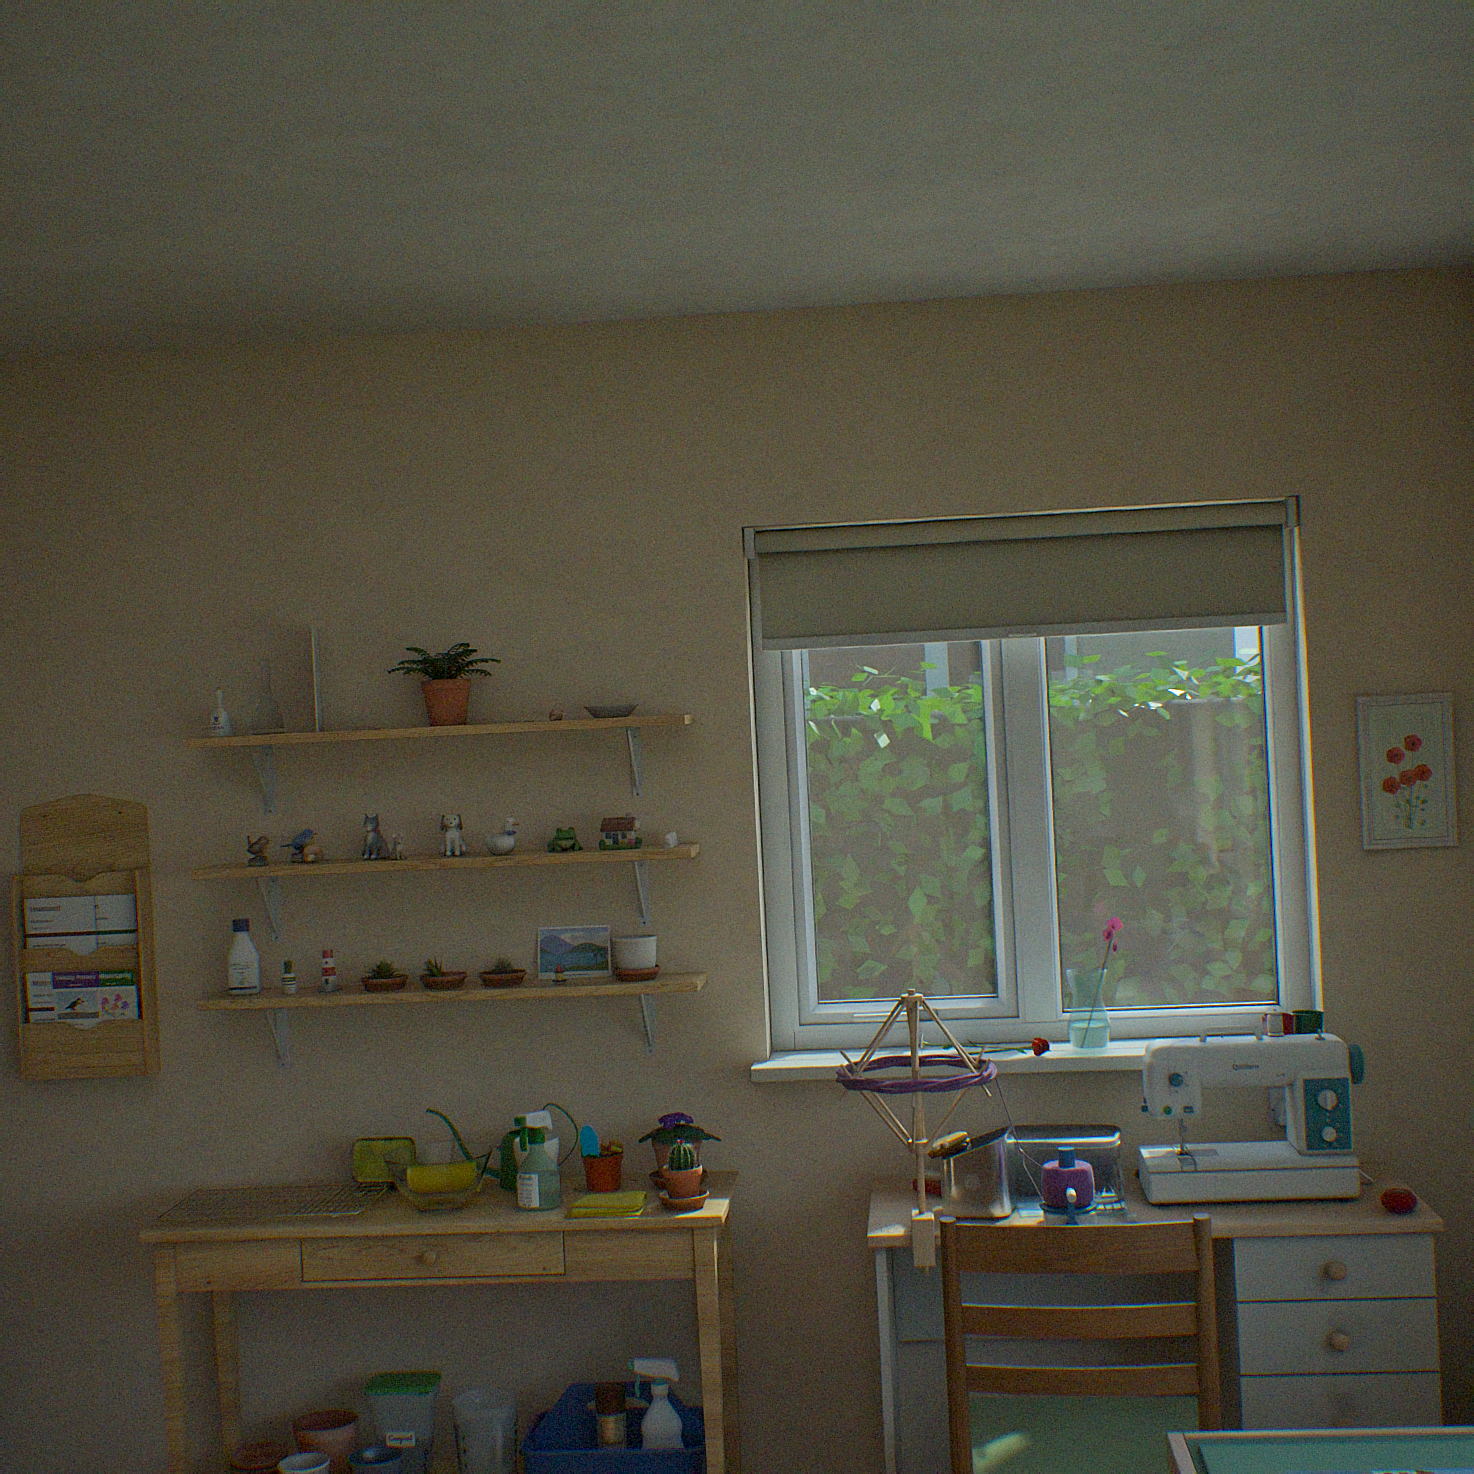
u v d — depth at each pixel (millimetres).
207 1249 4036
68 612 4425
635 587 4324
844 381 4281
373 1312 4394
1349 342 4196
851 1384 4313
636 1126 4341
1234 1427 3857
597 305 4159
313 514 4378
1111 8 2512
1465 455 4180
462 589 4354
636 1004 4337
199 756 4406
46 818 4430
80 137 2835
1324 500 4205
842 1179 4307
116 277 3697
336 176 3098
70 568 4423
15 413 4428
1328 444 4202
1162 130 3069
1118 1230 3216
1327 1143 3899
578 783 4340
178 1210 4111
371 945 4382
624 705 4206
